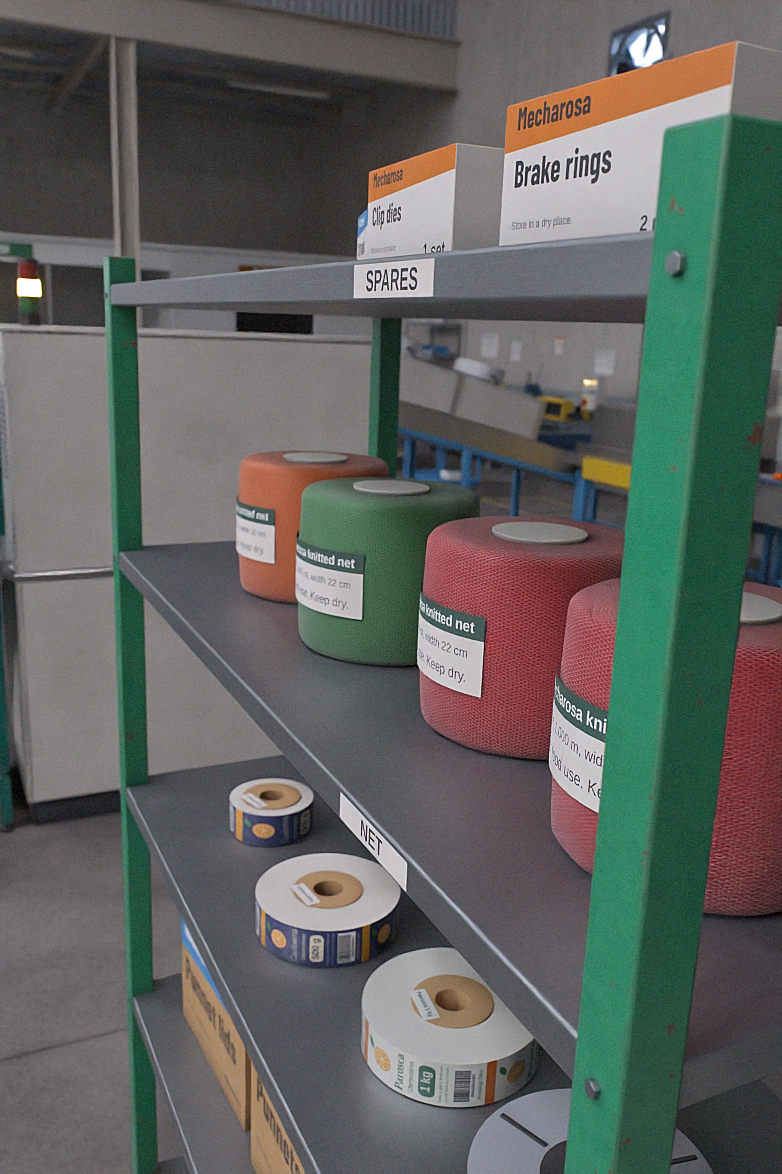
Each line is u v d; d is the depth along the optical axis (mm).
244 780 1734
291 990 1193
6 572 3562
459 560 858
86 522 3329
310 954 1232
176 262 15086
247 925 1318
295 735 910
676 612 438
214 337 3371
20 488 3215
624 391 11457
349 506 1061
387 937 1274
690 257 413
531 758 870
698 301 410
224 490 3506
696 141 405
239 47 12859
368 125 16860
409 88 15484
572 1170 543
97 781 3560
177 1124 1515
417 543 1062
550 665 842
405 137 15719
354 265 712
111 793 3614
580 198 619
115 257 1486
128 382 1536
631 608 463
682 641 443
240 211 19409
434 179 795
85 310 18626
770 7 9210
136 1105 1848
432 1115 1012
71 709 3458
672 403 429
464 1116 1012
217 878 1426
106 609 3427
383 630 1082
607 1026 504
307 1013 1154
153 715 3591
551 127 637
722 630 452
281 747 939
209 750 3718
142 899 1754
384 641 1086
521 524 945
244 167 19246
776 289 419
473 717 875
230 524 3545
